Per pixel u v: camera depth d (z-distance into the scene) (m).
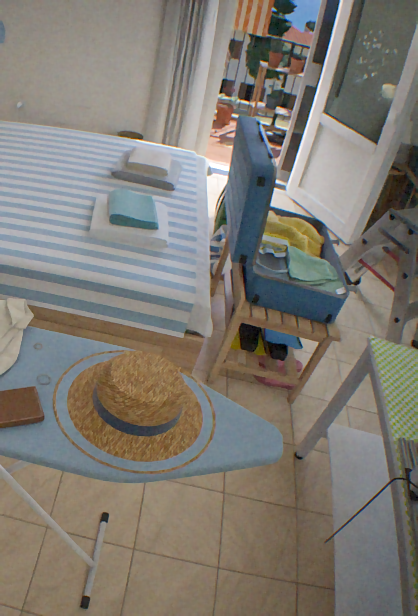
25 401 1.088
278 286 1.862
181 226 2.300
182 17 2.947
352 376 1.623
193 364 2.151
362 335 2.571
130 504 1.896
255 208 1.669
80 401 1.105
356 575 1.416
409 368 1.423
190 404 1.100
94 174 2.650
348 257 2.466
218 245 2.919
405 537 1.039
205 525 1.826
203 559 1.732
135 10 3.123
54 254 2.107
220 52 3.163
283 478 1.954
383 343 1.503
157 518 1.853
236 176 1.924
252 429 1.056
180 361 2.163
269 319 1.912
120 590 1.665
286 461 2.011
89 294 2.066
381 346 1.493
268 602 1.601
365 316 2.690
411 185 3.052
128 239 2.171
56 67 3.642
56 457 1.014
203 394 1.125
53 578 1.701
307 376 2.083
